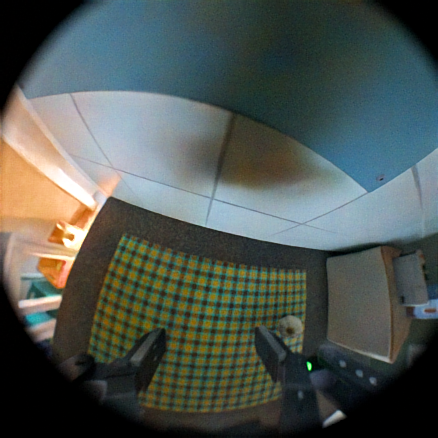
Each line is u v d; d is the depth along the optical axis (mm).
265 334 52
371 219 101
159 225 201
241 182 89
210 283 175
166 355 88
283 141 54
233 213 144
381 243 195
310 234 173
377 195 66
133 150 74
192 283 166
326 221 123
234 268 200
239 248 226
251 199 108
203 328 131
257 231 195
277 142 56
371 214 92
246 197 107
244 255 222
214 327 136
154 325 111
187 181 100
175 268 171
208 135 59
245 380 85
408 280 81
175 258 179
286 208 112
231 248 222
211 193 111
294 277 220
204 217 177
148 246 173
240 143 60
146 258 162
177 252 185
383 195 64
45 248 121
